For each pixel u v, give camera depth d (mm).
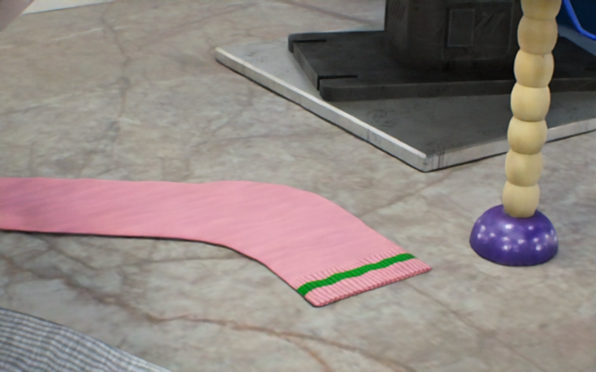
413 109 595
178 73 683
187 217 470
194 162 538
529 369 367
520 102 421
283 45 714
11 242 446
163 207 480
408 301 410
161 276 423
